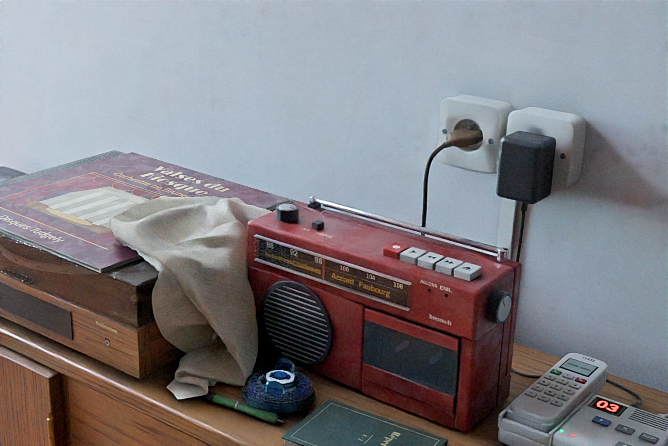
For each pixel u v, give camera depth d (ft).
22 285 3.917
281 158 4.647
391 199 4.328
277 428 3.413
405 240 3.595
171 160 5.102
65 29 5.326
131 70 5.102
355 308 3.533
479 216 4.082
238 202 4.112
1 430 4.172
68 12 5.275
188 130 4.969
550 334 4.030
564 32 3.651
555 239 3.901
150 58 4.995
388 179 4.309
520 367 3.860
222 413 3.494
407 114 4.160
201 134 4.922
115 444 3.791
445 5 3.916
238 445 3.337
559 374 3.498
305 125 4.507
